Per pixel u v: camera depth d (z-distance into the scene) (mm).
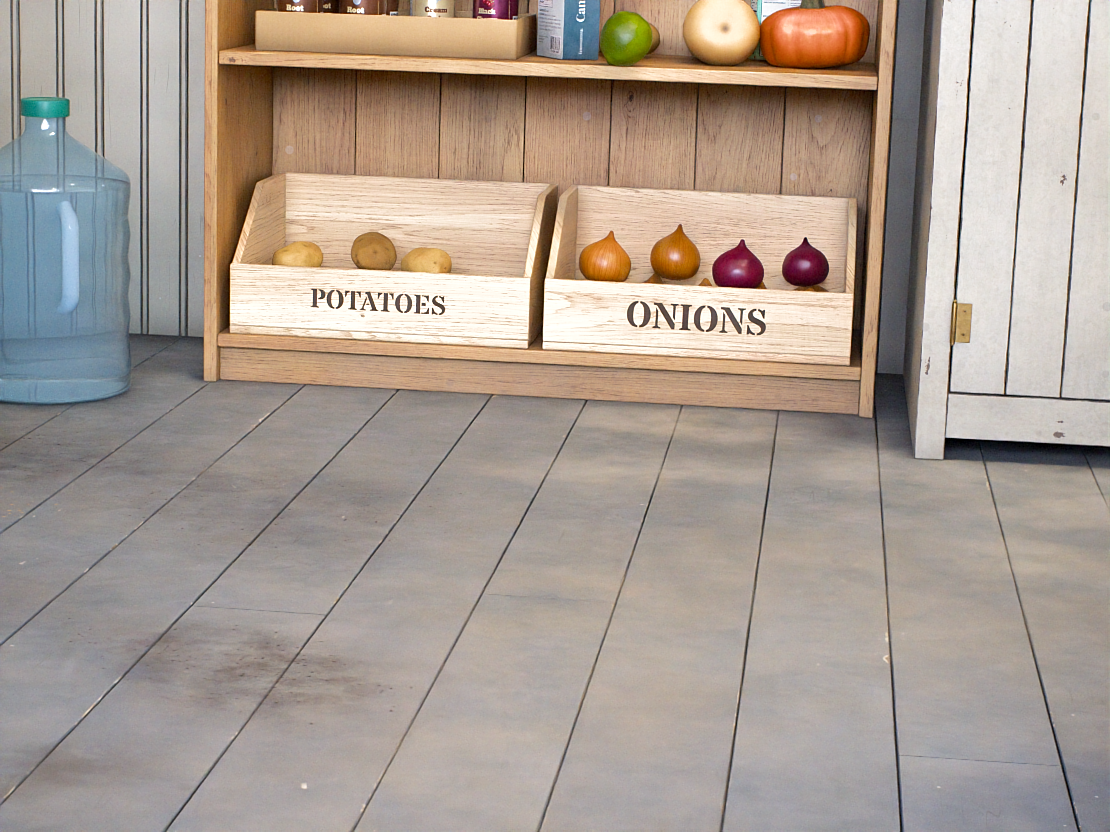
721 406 3362
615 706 2069
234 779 1866
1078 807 1863
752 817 1822
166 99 3708
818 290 3536
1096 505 2852
